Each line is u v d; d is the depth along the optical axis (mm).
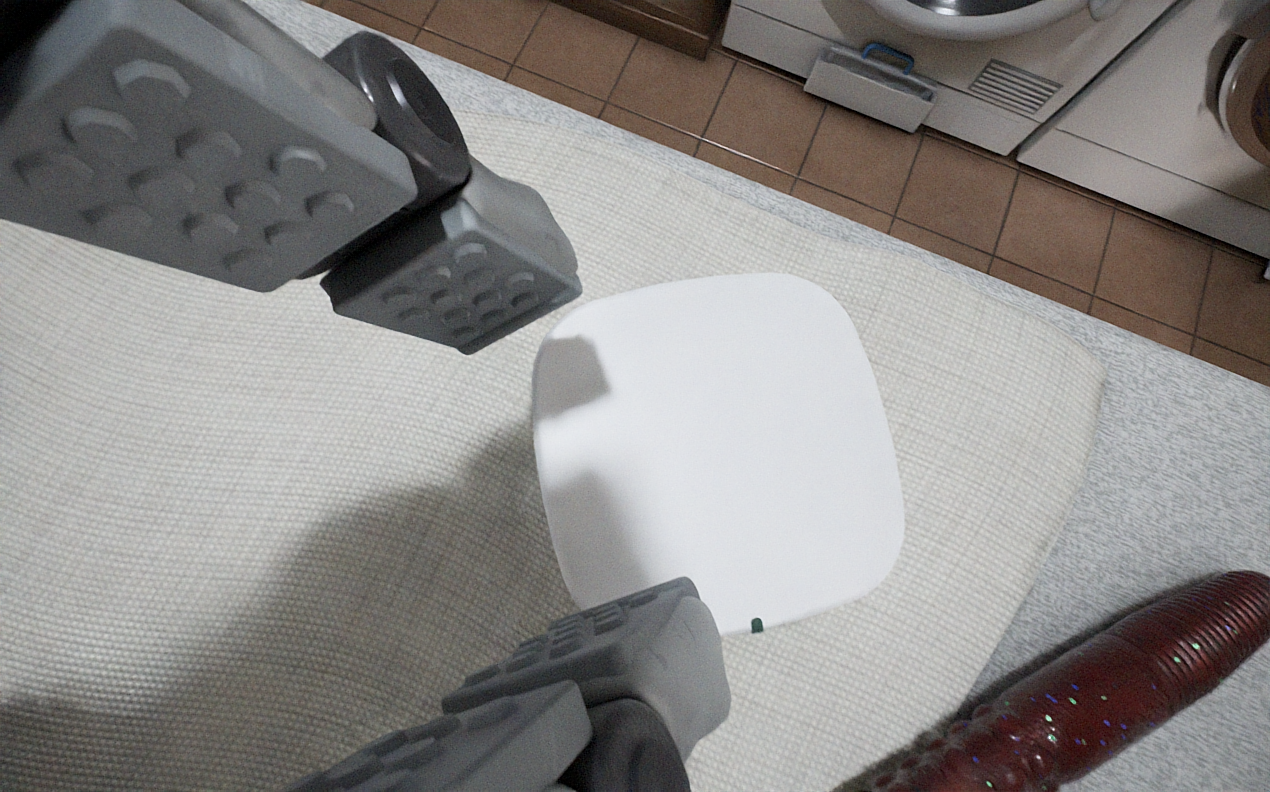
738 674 145
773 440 110
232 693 139
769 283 116
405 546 148
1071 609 153
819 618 149
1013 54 992
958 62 1043
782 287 116
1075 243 1170
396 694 140
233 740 137
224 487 149
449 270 56
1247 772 147
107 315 157
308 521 148
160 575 144
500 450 154
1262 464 164
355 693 140
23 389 151
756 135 1188
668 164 175
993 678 149
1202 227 1157
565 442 108
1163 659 133
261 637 142
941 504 156
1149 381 168
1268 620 138
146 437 149
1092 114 1034
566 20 1224
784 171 1175
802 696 145
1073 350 165
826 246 169
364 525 148
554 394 110
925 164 1193
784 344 114
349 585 145
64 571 142
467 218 52
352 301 56
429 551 148
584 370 111
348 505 149
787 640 148
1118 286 1155
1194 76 915
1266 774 147
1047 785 126
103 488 146
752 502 107
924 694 146
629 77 1202
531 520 151
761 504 107
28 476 146
